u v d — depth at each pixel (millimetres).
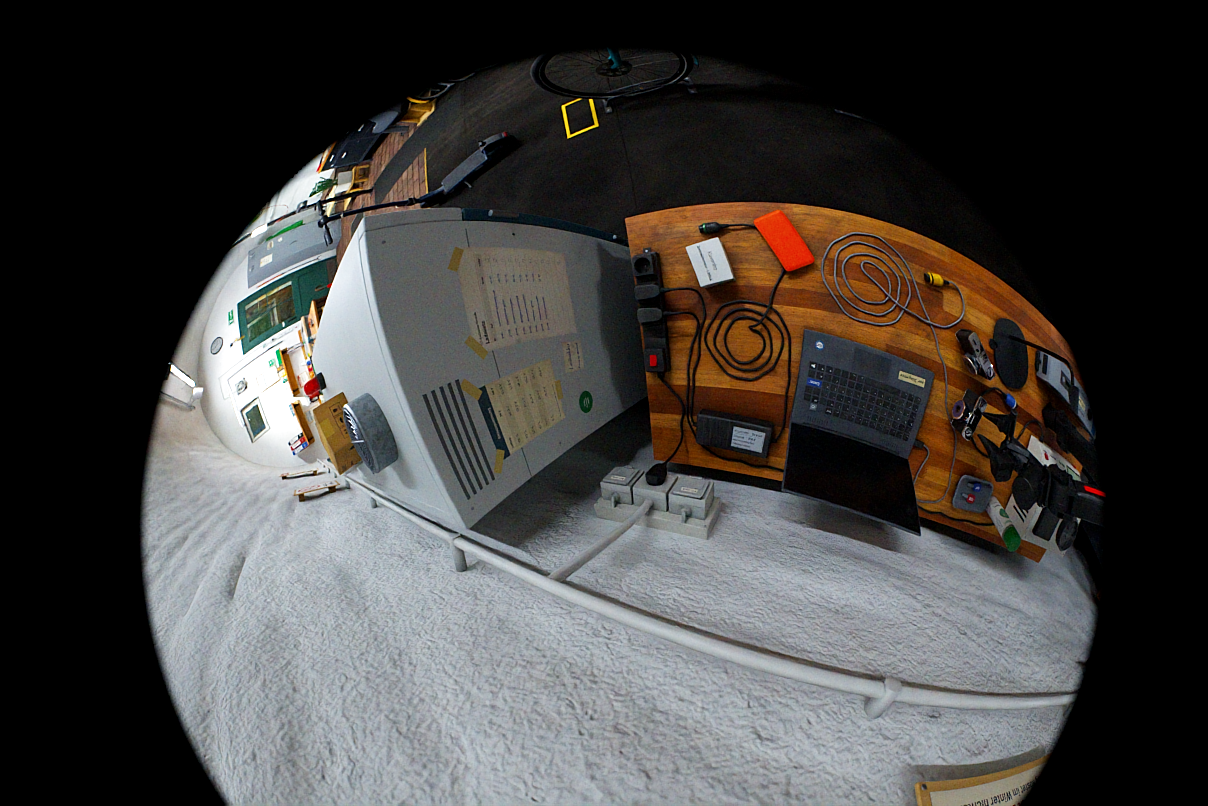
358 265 173
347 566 453
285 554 399
